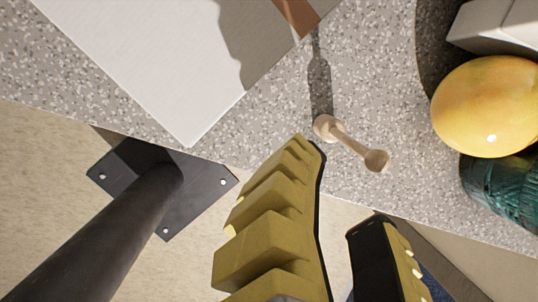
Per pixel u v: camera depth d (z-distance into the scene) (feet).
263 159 0.780
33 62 0.656
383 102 0.769
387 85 0.757
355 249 0.387
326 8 0.379
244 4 0.369
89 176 3.645
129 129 0.721
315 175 0.316
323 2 0.377
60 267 1.629
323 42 0.709
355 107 0.765
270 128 0.758
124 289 4.222
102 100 0.694
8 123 3.407
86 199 3.772
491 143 0.602
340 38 0.711
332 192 0.831
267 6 0.372
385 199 0.856
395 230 0.396
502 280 2.250
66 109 0.692
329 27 0.701
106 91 0.690
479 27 0.588
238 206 0.268
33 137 3.481
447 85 0.647
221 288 0.212
